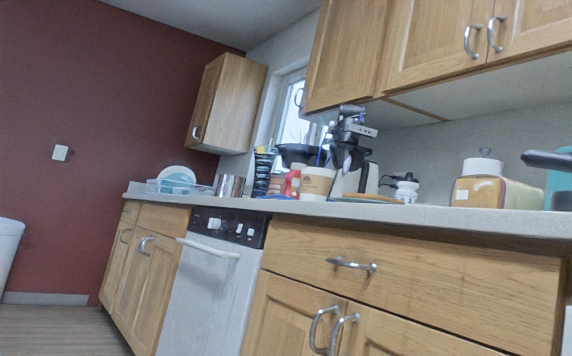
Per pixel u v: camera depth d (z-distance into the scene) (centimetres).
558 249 53.2
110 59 295.3
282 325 94.9
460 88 118.9
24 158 268.0
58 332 219.5
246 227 122.9
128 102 299.8
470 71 108.0
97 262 285.7
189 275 150.9
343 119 124.2
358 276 78.8
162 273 175.1
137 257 215.3
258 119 289.2
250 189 270.1
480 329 56.8
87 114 286.7
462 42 111.0
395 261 72.3
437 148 151.6
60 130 278.5
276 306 99.8
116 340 219.9
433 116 148.1
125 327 198.6
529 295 52.7
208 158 326.4
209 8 281.5
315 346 84.7
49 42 277.6
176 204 191.1
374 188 136.5
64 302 274.2
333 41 165.8
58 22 280.7
